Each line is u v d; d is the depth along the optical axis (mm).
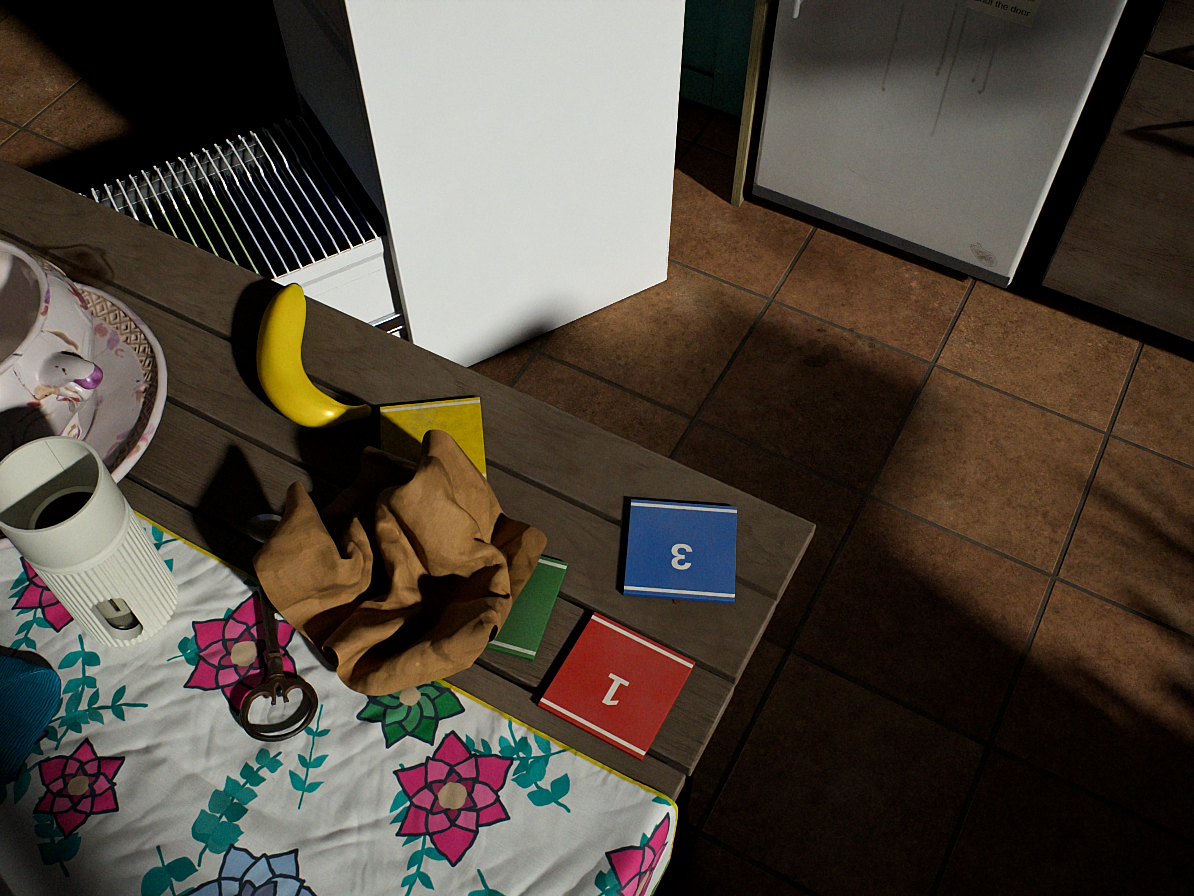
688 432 1958
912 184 2011
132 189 1839
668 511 998
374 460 978
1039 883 1543
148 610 914
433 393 1077
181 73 2491
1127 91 1688
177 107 2429
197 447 1044
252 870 835
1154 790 1612
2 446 926
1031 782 1620
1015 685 1702
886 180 2032
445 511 906
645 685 909
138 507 1009
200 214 1906
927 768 1632
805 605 1775
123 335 1092
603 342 2067
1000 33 1725
